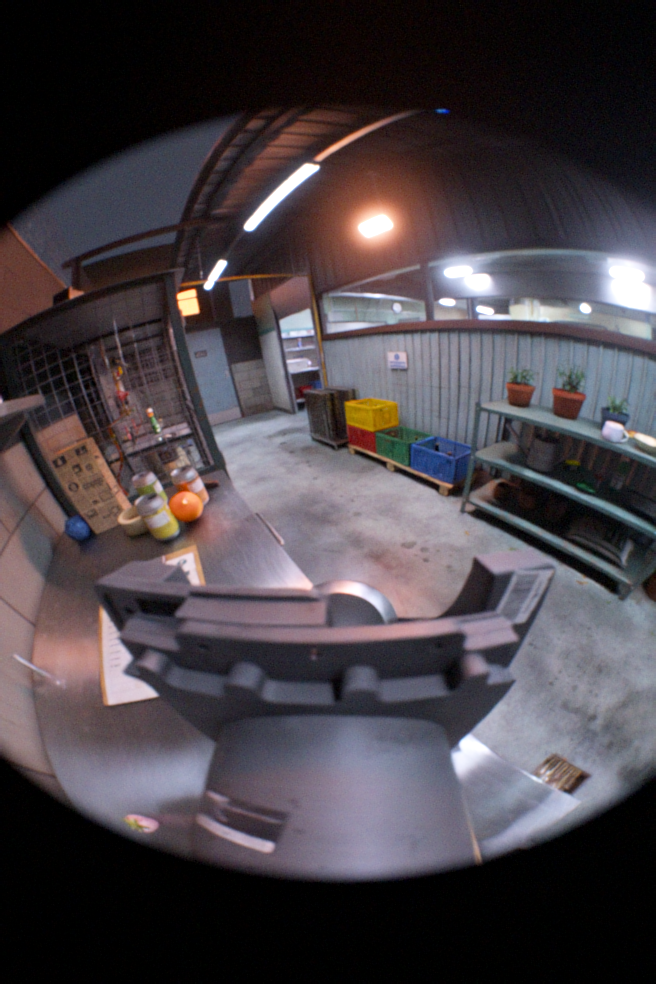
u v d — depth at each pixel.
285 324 4.423
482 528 1.609
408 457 2.152
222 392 4.505
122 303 0.597
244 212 1.227
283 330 4.474
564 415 1.076
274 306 3.379
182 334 0.645
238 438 3.775
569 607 0.977
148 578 0.056
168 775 0.113
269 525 0.720
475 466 2.073
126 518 0.573
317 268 2.255
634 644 0.641
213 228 1.391
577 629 0.857
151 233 0.972
